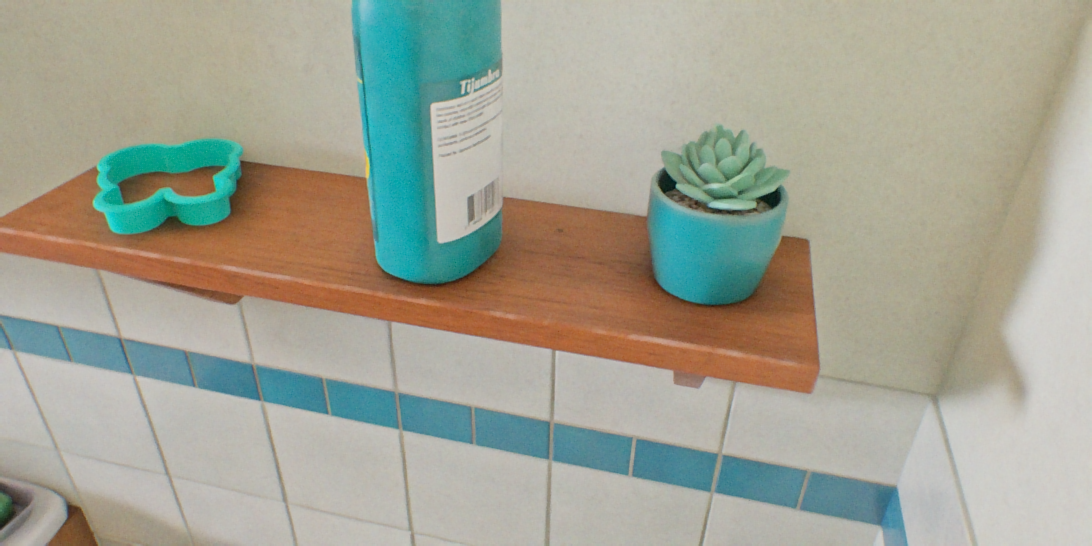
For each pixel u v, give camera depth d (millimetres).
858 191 518
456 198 446
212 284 496
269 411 777
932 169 499
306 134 599
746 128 514
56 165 678
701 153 438
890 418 603
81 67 616
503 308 457
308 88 577
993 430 472
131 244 505
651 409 656
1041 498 399
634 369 637
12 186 704
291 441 794
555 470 722
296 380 743
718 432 652
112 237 512
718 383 624
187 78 598
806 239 540
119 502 936
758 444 648
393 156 428
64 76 625
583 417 679
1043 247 442
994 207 502
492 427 712
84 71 617
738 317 457
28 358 827
